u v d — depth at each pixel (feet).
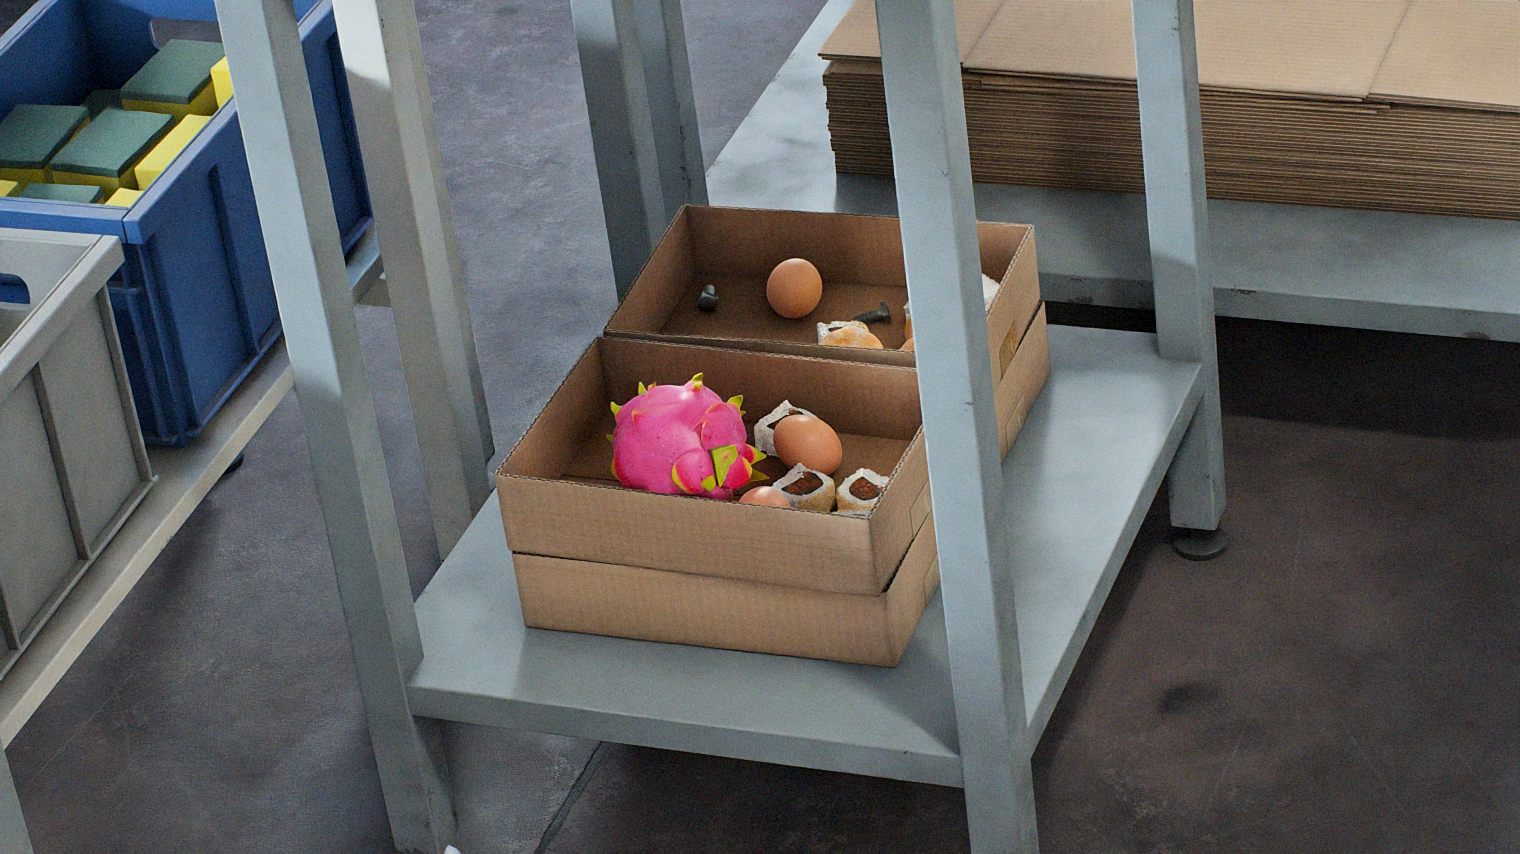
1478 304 10.687
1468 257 10.896
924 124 8.346
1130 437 10.349
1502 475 11.139
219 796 10.605
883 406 9.984
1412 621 10.617
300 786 10.600
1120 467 10.237
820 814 10.236
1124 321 12.068
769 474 9.962
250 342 10.340
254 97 8.937
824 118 12.005
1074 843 10.011
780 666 9.691
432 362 10.793
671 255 10.645
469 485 11.014
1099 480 10.199
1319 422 11.477
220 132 10.015
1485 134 10.905
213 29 14.526
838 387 10.004
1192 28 10.166
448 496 11.045
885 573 9.505
